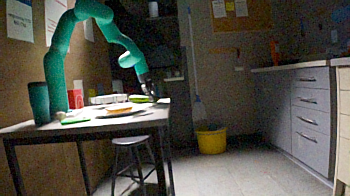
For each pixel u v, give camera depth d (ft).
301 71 4.668
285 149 5.791
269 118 6.762
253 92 7.957
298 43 7.380
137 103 3.875
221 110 7.964
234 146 7.685
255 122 8.061
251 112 8.020
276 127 6.293
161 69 12.333
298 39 7.341
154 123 2.119
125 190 5.133
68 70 4.505
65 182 3.809
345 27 4.913
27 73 3.053
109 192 5.065
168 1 8.434
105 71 7.168
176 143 8.075
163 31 8.534
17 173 2.219
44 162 3.247
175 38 8.578
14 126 2.417
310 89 4.385
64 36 2.956
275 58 6.075
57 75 2.902
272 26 7.698
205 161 6.587
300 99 4.834
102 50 7.017
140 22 19.610
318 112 4.161
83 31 5.484
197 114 7.760
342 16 4.553
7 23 2.575
